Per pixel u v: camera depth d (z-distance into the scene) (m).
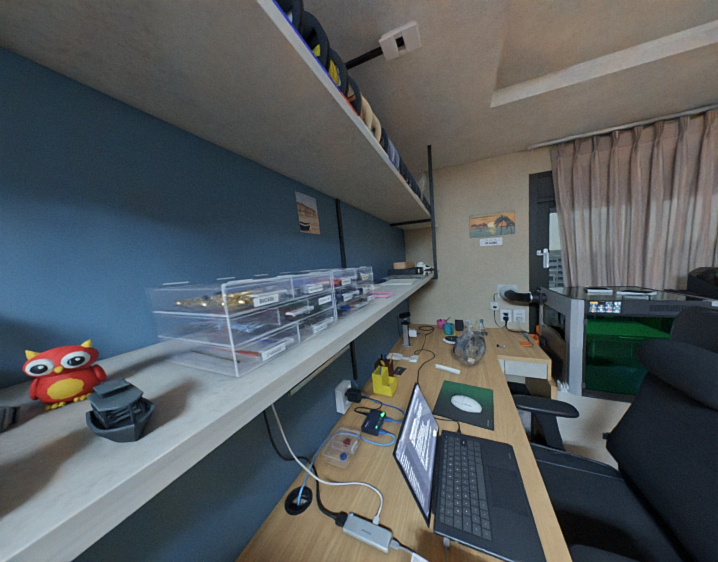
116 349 0.322
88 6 0.215
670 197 1.317
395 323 1.659
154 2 0.215
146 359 0.298
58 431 0.166
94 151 0.309
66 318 0.282
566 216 1.478
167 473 0.141
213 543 0.434
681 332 0.662
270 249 0.590
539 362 1.268
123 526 0.322
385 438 0.769
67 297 0.284
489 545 0.462
